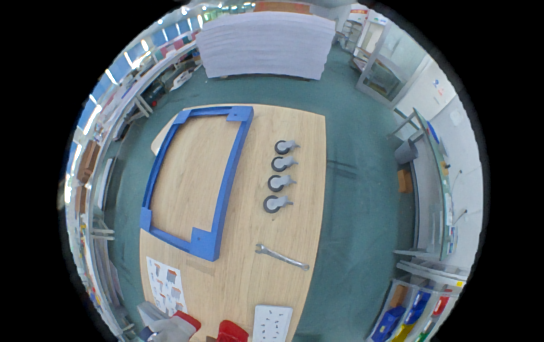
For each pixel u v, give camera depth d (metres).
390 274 1.028
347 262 1.077
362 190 1.227
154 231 0.327
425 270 0.519
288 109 0.465
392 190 1.245
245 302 0.323
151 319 0.186
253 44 0.932
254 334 0.279
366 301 0.967
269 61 1.251
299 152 0.424
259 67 1.368
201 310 0.304
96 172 0.507
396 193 1.240
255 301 0.326
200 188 0.391
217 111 0.425
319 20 0.442
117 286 0.712
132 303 0.726
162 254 0.339
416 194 1.077
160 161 0.379
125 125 1.300
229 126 0.442
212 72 1.366
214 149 0.420
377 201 1.209
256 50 1.045
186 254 0.347
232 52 1.039
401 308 0.685
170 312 0.282
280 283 0.341
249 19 0.516
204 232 0.321
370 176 1.266
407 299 0.733
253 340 0.271
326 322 0.927
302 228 0.376
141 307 0.200
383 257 1.079
